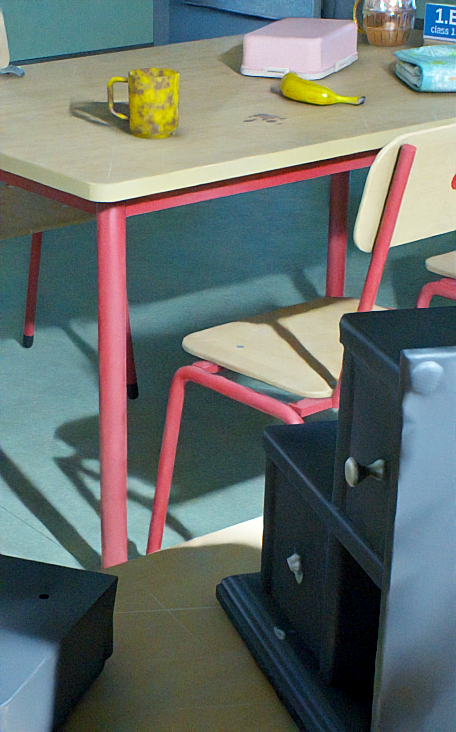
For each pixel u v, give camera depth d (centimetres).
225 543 101.0
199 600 94.3
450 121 246.0
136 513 267.7
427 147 197.8
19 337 348.7
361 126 241.7
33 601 82.5
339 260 344.7
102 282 224.1
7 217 295.9
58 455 290.1
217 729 82.0
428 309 76.3
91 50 635.0
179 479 279.8
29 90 271.6
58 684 79.8
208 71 284.4
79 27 628.5
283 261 396.8
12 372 329.2
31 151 230.6
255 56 277.6
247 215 436.1
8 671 76.1
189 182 220.3
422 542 67.8
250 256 401.2
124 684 86.0
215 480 279.2
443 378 65.0
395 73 279.2
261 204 446.2
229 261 397.6
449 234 415.7
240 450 290.9
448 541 68.1
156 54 300.9
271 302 367.8
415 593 68.7
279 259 398.4
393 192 196.2
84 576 85.0
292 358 225.5
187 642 89.9
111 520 238.0
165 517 242.1
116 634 90.9
